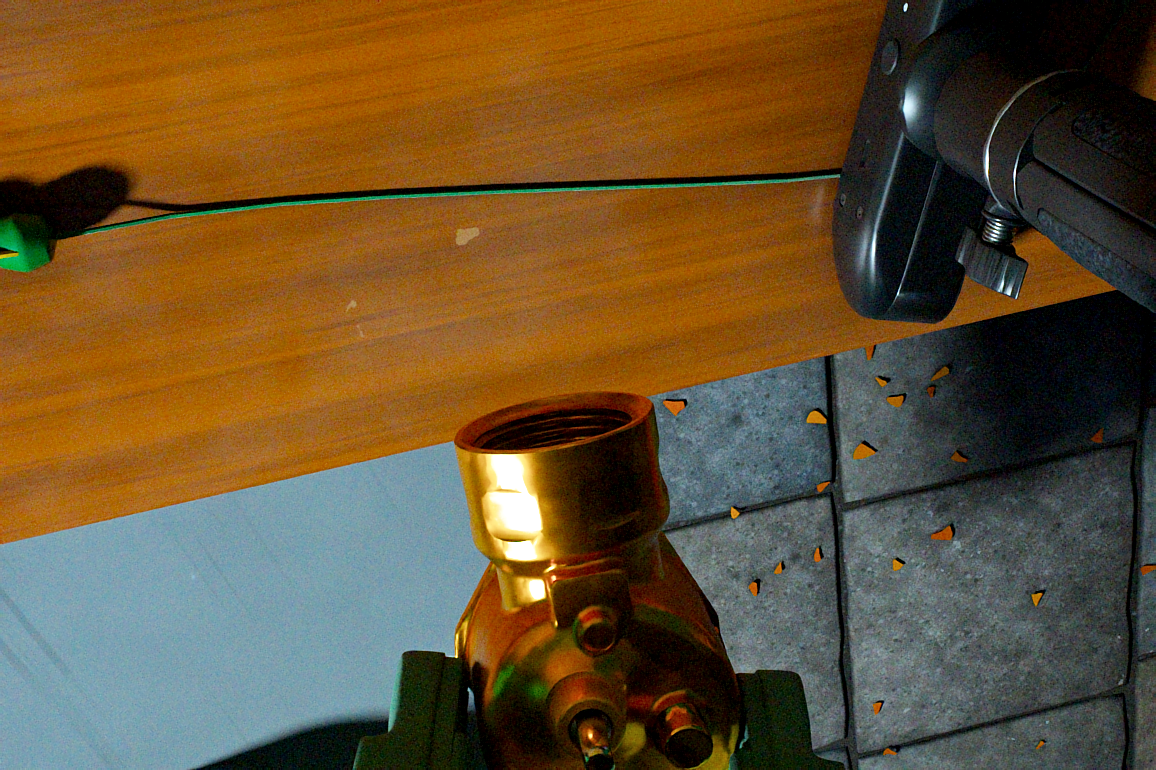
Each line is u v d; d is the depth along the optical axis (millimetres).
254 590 654
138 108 437
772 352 518
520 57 456
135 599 643
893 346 1441
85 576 633
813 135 488
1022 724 1682
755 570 1514
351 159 457
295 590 659
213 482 491
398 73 449
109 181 444
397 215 468
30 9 420
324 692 684
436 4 444
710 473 1453
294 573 655
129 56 431
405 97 453
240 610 656
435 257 476
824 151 492
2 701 649
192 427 481
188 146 445
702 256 497
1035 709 1679
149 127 440
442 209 470
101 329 461
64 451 475
